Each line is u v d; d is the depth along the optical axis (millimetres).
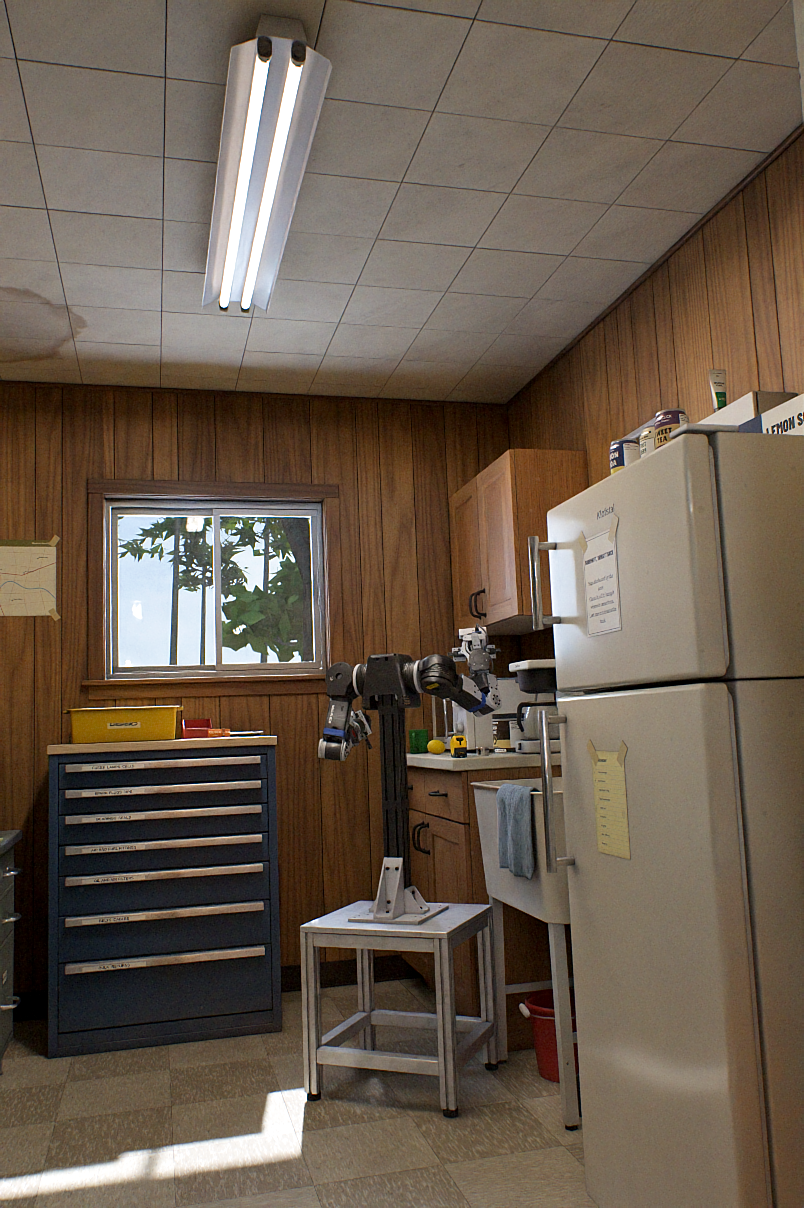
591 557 1972
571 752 2078
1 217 2668
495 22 2004
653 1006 1745
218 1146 2439
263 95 2130
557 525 2139
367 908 3001
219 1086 2853
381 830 4034
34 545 3831
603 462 3481
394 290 3211
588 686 1997
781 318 2491
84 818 3245
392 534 4205
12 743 3722
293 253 2937
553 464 3575
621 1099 1868
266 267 2889
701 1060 1592
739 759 1591
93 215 2677
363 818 4022
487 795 2915
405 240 2884
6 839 2876
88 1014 3206
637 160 2518
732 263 2698
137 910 3292
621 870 1860
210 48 2044
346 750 2940
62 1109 2724
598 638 1947
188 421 4044
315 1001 2740
